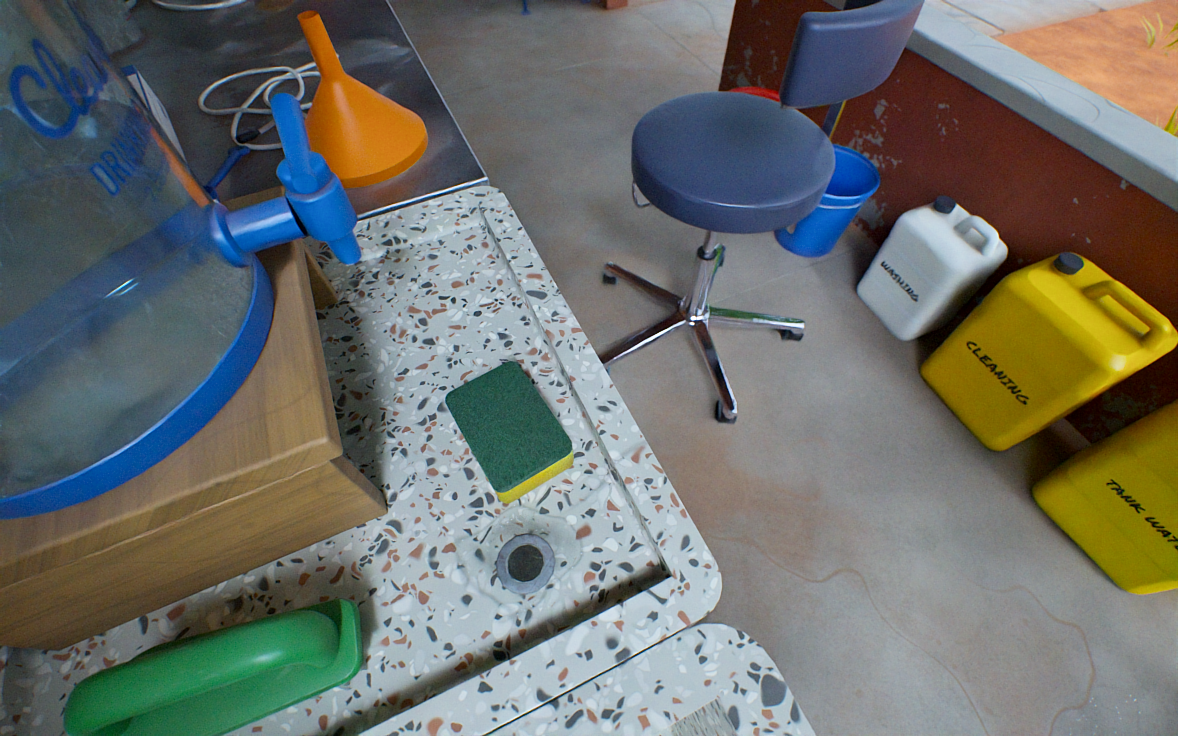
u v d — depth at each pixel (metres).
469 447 0.393
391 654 0.313
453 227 0.530
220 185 0.578
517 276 0.463
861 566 1.081
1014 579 1.061
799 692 0.953
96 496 0.247
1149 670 0.959
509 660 0.293
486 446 0.358
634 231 1.674
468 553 0.348
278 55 0.760
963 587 1.054
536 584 0.335
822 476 1.196
